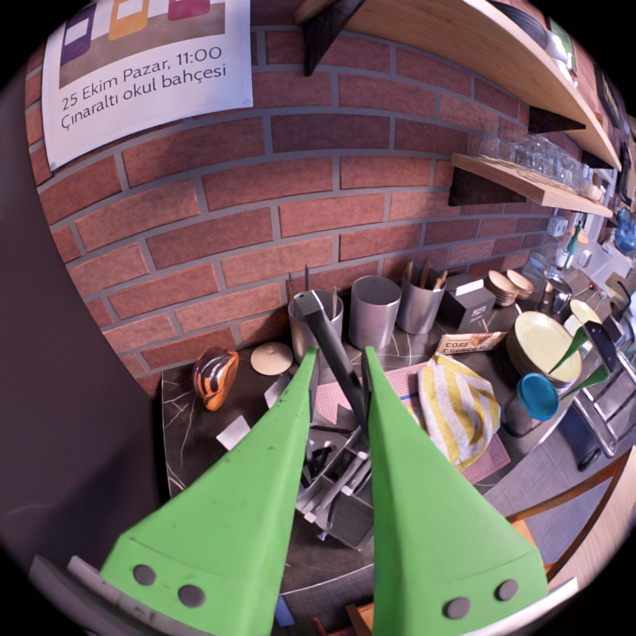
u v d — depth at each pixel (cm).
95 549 15.7
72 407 26.5
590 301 66.9
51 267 27.3
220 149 32.0
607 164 42.9
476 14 8.5
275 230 44.4
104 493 25.1
